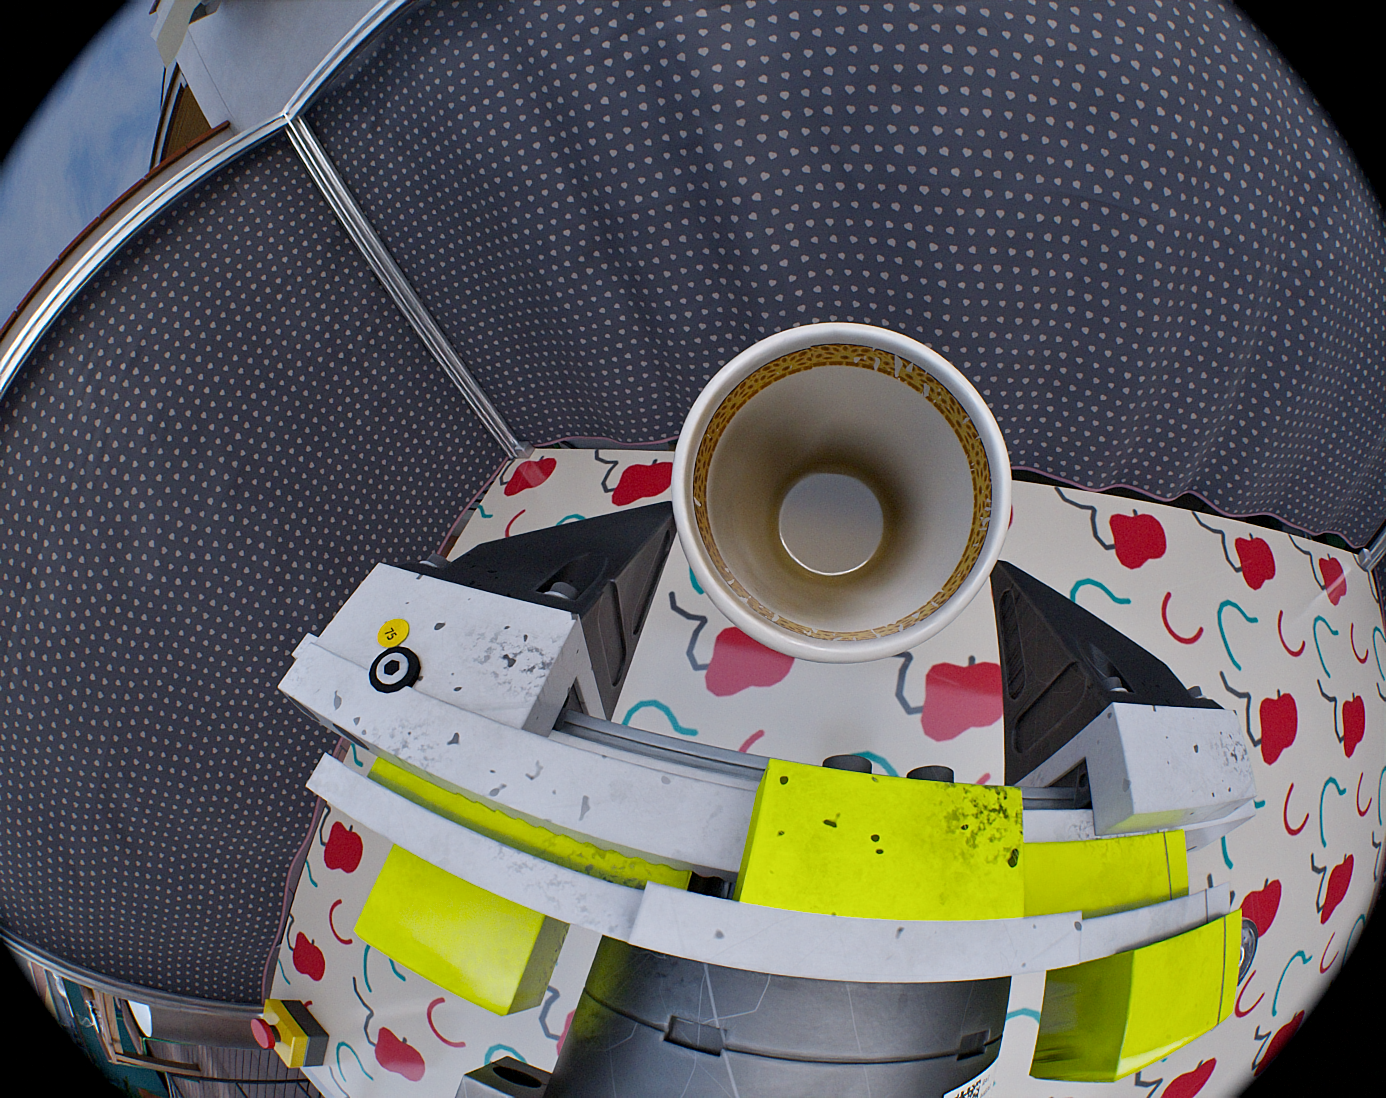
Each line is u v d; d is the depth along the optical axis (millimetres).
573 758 54
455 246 402
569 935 293
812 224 297
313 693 57
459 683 62
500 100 251
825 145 239
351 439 454
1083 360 276
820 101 210
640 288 393
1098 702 59
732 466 155
